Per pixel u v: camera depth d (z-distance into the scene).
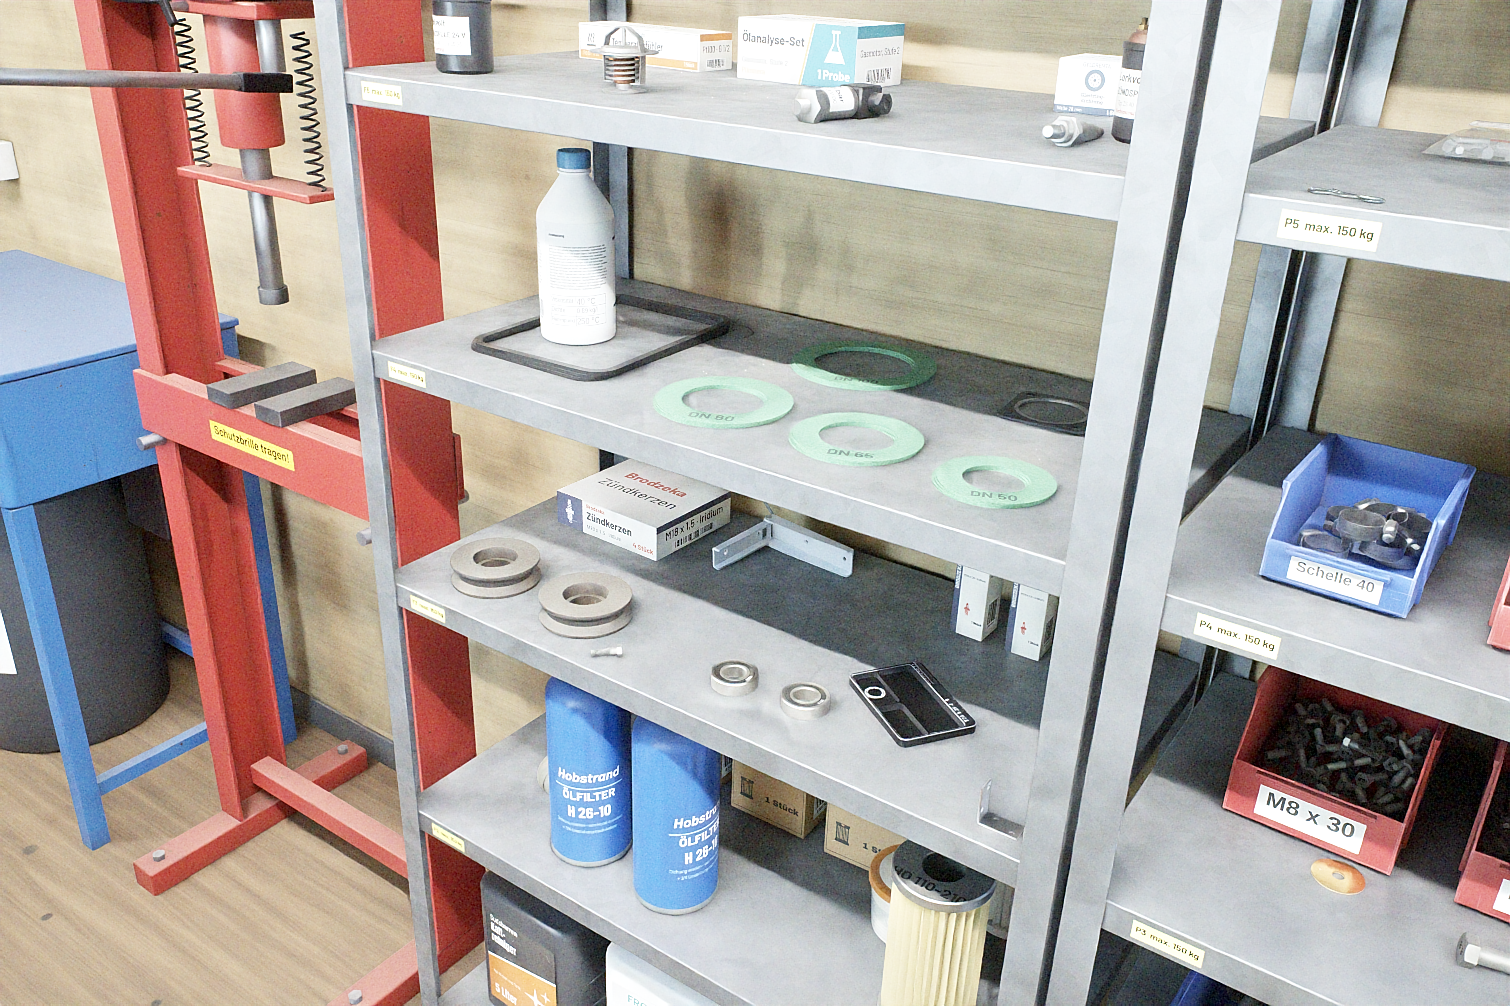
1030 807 1.071
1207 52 0.812
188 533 2.064
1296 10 1.163
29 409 1.990
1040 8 1.299
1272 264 1.236
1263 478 1.147
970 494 1.077
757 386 1.315
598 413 1.244
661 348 1.404
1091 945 1.082
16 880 2.229
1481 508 1.101
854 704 1.319
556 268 1.403
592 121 1.109
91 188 2.508
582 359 1.397
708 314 1.534
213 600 2.196
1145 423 0.928
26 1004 1.978
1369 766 1.221
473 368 1.357
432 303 1.657
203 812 2.413
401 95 1.240
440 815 1.667
